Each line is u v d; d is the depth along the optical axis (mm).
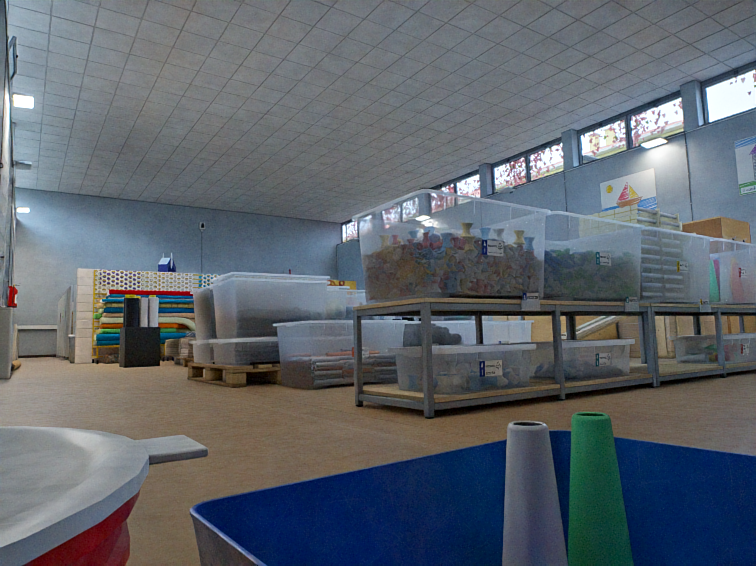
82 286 9673
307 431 1810
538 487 422
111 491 153
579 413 498
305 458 1396
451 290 2176
